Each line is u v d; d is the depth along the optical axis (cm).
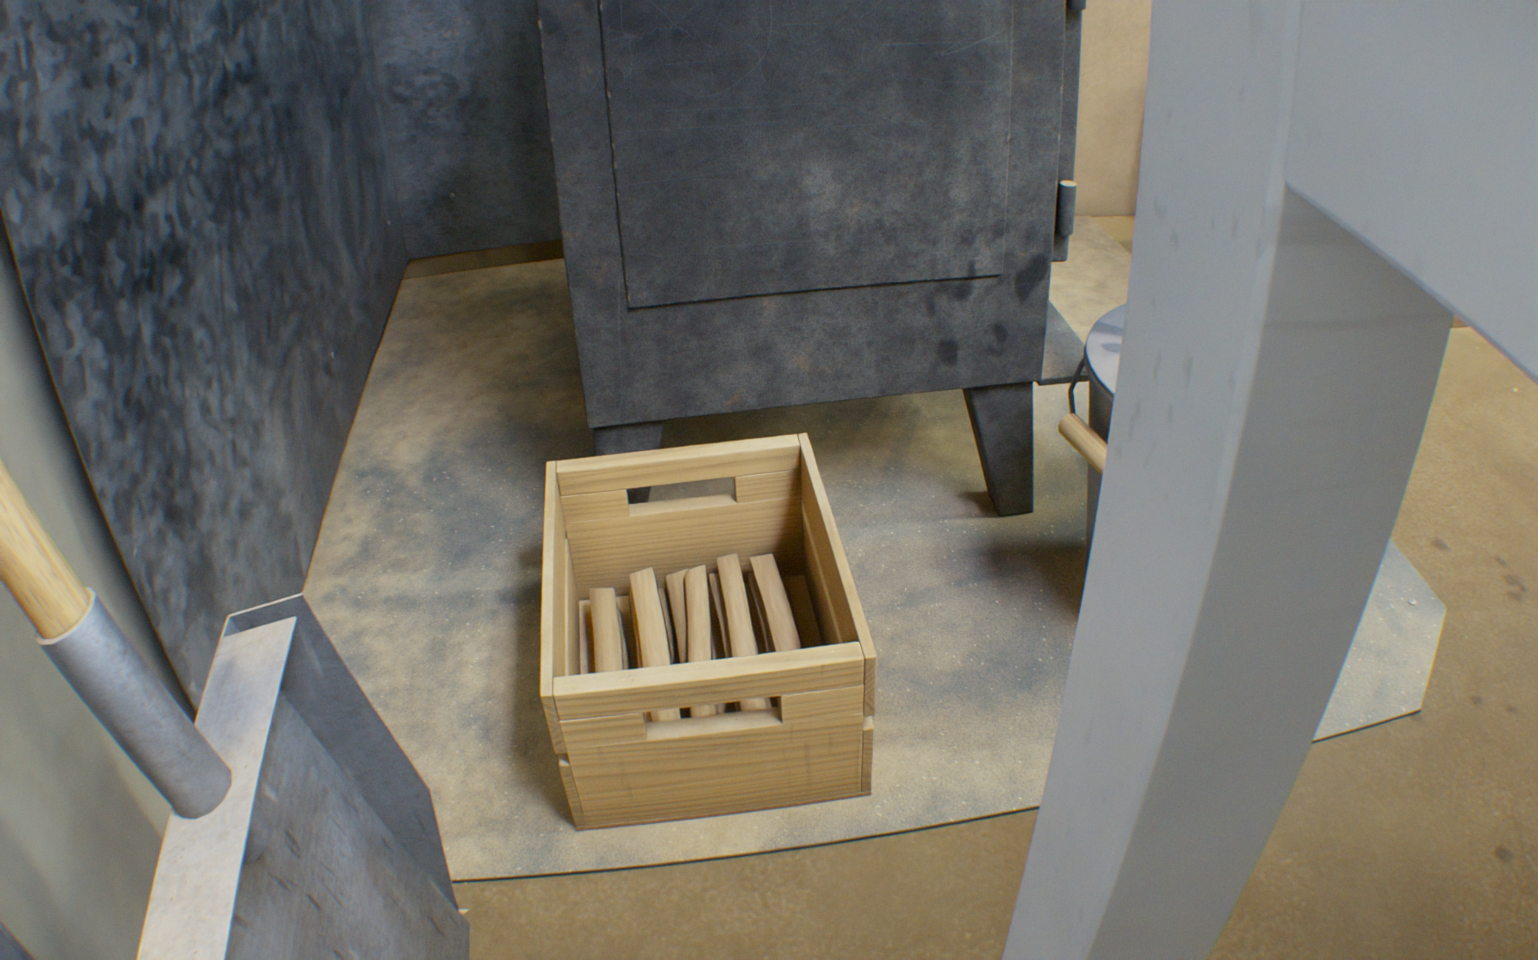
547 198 170.7
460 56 155.2
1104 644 19.5
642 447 106.2
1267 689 17.3
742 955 76.0
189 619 75.7
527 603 108.8
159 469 73.3
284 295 107.2
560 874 82.1
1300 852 79.1
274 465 100.3
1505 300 8.2
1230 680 16.9
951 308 101.3
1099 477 92.7
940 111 89.9
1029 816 85.5
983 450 112.6
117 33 65.6
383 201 156.2
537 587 110.9
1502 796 79.9
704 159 89.6
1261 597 15.9
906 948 75.8
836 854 83.5
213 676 54.3
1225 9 12.2
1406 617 100.0
